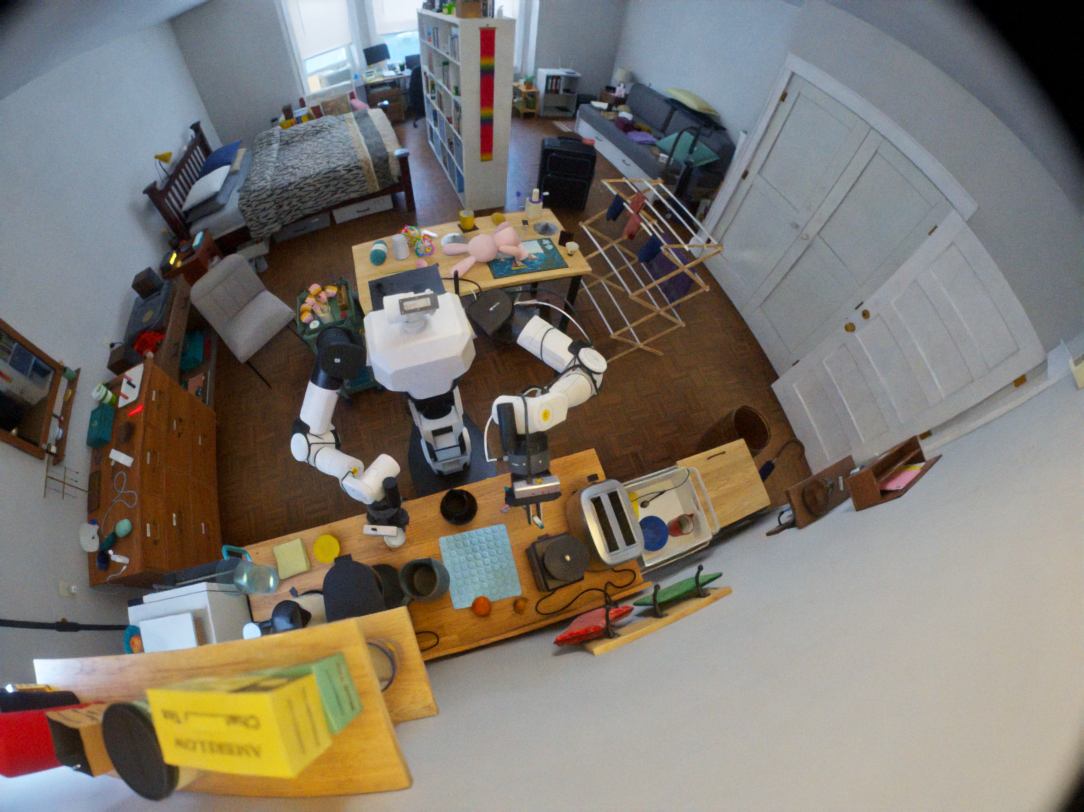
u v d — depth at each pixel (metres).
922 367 1.154
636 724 0.320
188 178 2.419
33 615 0.738
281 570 1.164
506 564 1.207
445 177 3.237
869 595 0.303
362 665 0.341
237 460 2.250
